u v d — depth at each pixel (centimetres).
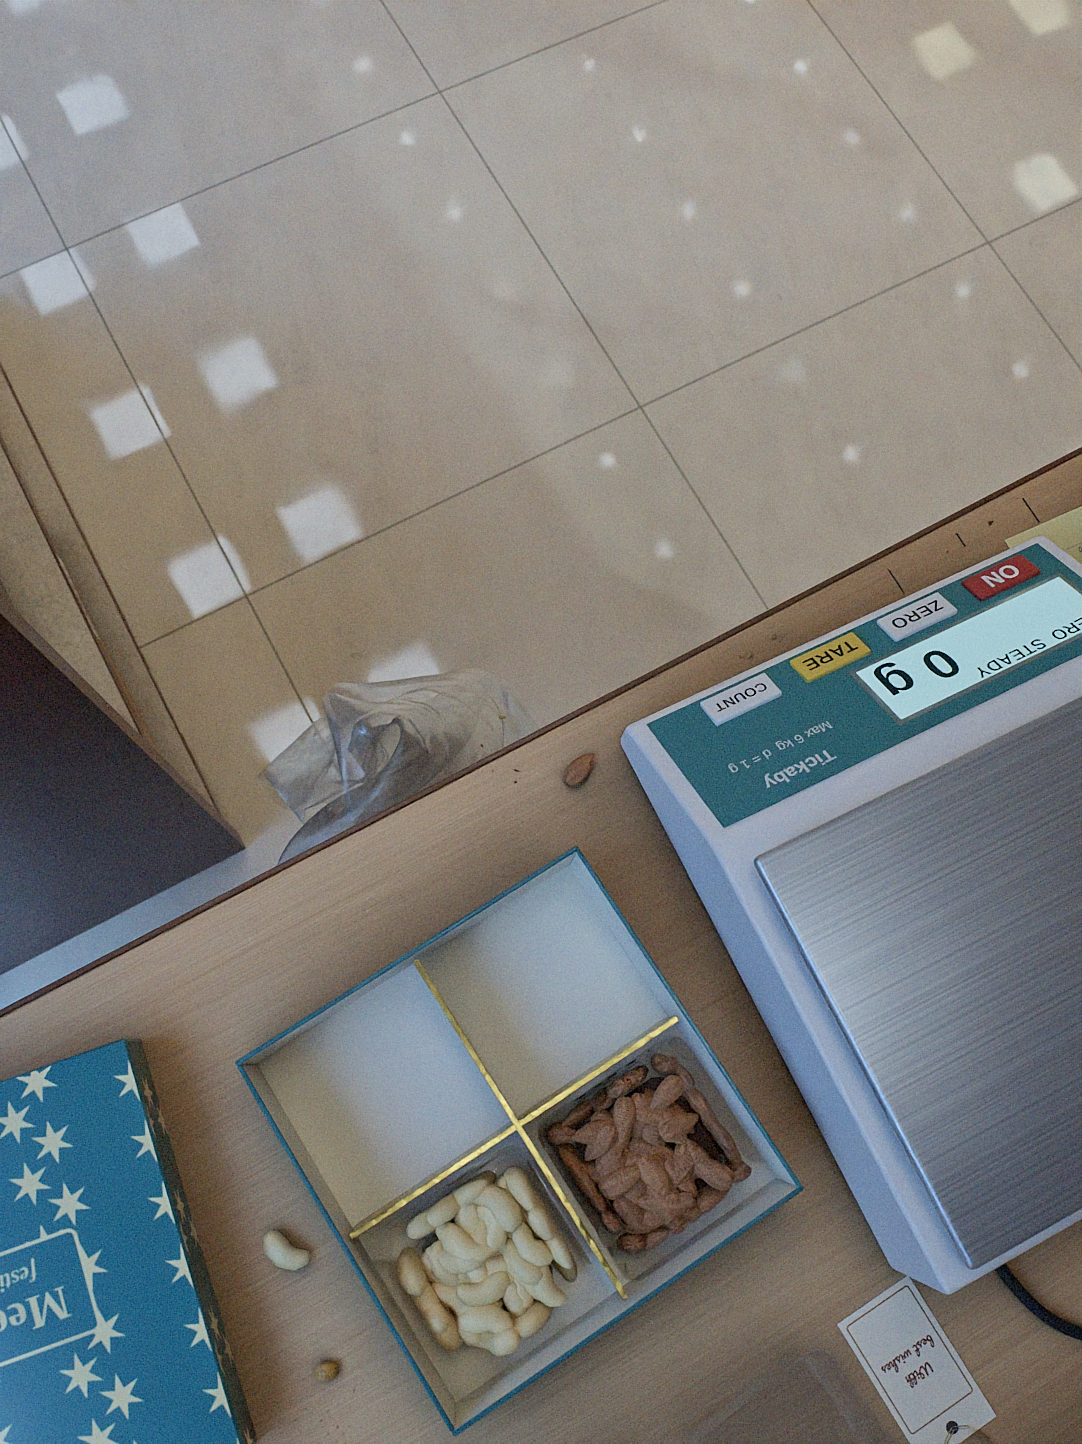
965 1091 57.2
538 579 170.5
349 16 194.3
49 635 116.5
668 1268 61.6
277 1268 63.6
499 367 178.9
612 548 172.3
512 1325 60.7
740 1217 62.4
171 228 182.6
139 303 179.0
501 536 172.0
